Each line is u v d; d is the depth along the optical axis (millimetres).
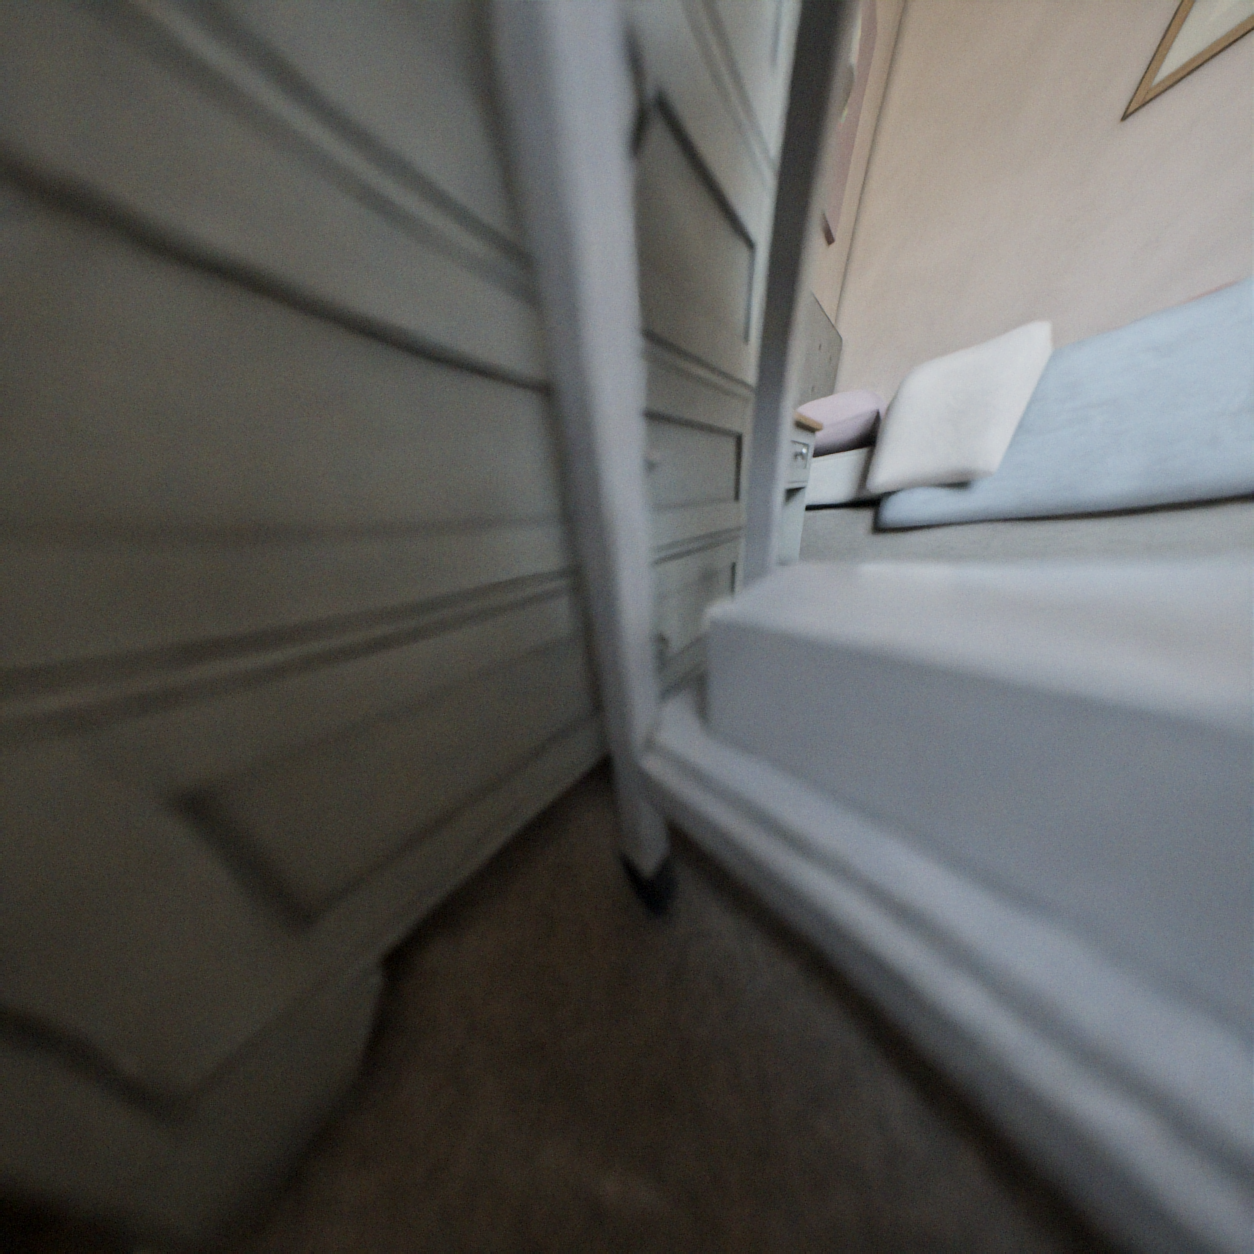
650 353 351
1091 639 137
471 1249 222
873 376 2031
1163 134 1490
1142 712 110
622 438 173
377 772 236
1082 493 848
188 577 164
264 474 177
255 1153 239
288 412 179
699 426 459
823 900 159
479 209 220
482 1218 227
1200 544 844
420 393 214
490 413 245
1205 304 756
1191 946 124
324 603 193
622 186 149
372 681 216
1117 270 1566
